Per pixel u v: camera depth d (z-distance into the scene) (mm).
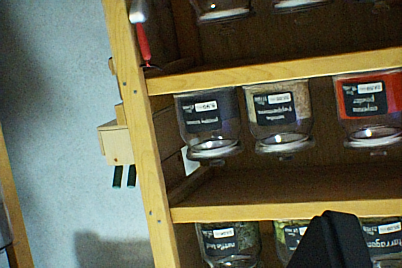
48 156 1801
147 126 1264
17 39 1746
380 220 1201
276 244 1587
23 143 1820
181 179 1482
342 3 1398
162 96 1430
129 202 1744
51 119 1768
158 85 1261
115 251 1798
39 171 1824
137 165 1292
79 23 1668
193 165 1650
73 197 1804
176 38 1526
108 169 1742
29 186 1849
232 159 1575
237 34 1496
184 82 1241
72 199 1807
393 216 1199
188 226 1495
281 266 1596
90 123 1728
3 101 1810
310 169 1480
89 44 1673
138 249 1769
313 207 1209
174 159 1458
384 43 1331
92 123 1726
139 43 1235
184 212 1308
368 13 1384
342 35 1414
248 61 1429
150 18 1414
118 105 1278
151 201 1300
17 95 1789
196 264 1518
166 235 1307
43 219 1859
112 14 1233
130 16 1215
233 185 1454
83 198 1793
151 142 1270
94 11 1645
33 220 1873
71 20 1674
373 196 1178
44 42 1718
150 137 1268
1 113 1822
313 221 124
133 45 1236
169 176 1429
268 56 1466
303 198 1284
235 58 1511
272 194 1342
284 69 1166
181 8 1496
